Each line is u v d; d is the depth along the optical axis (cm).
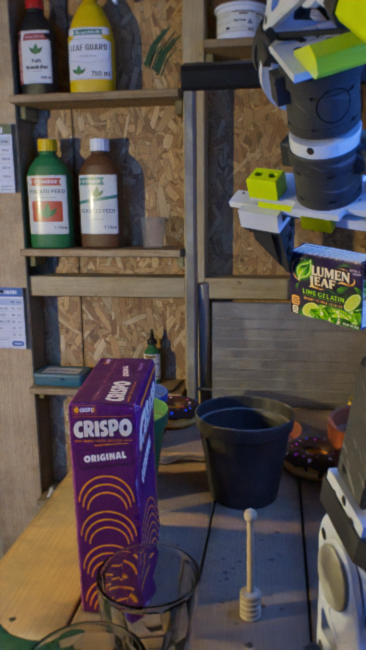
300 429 94.3
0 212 135.4
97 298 145.2
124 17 130.1
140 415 52.5
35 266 146.1
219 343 110.9
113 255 129.9
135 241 140.5
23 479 149.8
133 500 52.7
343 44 38.3
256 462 71.4
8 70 128.2
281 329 108.7
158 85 132.0
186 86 98.7
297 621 54.3
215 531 69.2
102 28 123.0
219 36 119.1
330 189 48.1
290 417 76.9
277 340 109.2
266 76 48.3
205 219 130.9
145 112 133.7
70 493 78.7
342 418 76.5
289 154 48.4
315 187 48.4
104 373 60.3
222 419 81.4
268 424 80.5
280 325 108.7
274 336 109.3
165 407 79.0
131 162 136.7
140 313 144.2
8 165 131.3
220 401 81.5
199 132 125.5
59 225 133.4
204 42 117.4
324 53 38.3
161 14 128.7
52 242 134.3
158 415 80.4
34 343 143.1
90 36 123.1
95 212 132.3
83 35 123.3
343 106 43.2
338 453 71.1
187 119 101.1
